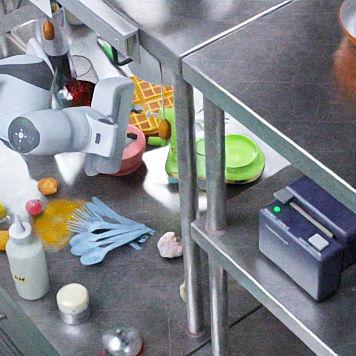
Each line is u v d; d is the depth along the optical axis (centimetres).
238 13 146.1
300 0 147.8
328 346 144.8
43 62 190.0
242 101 131.9
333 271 147.4
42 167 226.5
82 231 209.7
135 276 202.4
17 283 196.3
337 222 146.2
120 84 196.3
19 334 212.0
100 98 197.1
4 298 207.2
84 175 224.0
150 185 220.9
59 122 185.2
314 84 133.8
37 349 204.7
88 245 207.7
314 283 147.9
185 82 146.7
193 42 141.6
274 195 151.8
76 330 193.3
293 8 146.4
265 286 153.2
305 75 135.2
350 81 133.9
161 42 142.0
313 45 139.9
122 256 206.4
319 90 132.8
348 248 146.2
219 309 175.8
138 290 199.7
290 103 131.2
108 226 209.4
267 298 152.8
